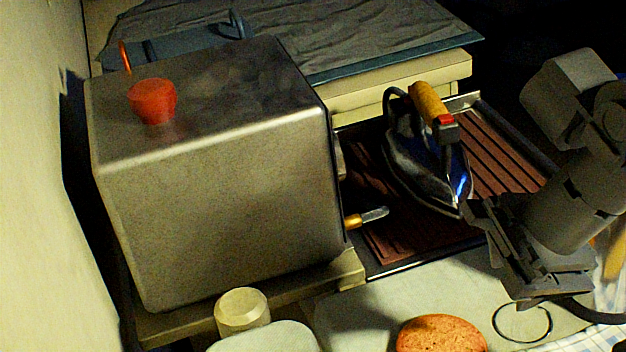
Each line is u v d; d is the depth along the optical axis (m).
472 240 0.933
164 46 1.008
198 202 0.780
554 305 0.794
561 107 0.551
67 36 1.281
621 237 0.695
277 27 1.530
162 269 0.814
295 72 0.836
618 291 0.736
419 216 0.979
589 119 0.519
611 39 3.152
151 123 0.776
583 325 0.766
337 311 0.830
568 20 3.359
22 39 0.792
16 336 0.443
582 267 0.592
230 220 0.806
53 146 0.786
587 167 0.536
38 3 1.018
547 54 3.082
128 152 0.737
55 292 0.586
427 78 1.325
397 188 1.037
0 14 0.706
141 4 1.764
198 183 0.767
